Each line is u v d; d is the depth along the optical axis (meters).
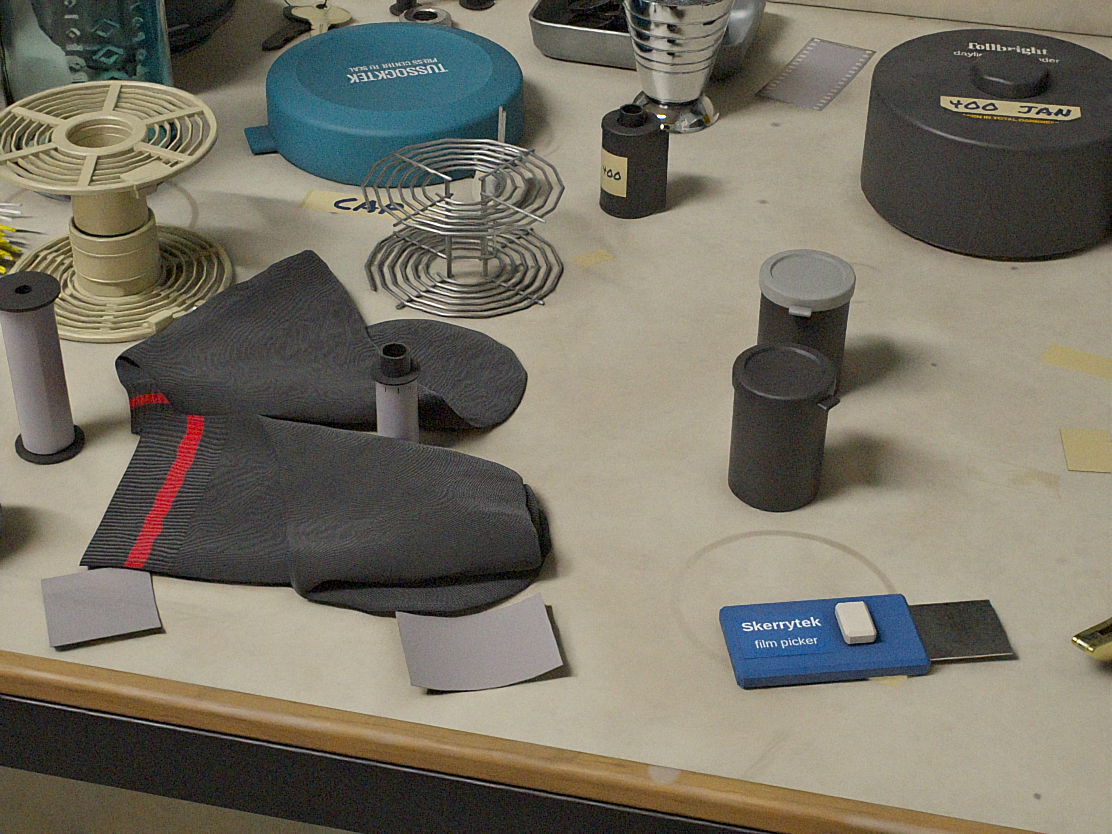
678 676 0.618
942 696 0.612
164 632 0.632
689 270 0.818
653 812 0.572
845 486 0.699
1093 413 0.737
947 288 0.809
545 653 0.619
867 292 0.805
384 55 0.914
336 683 0.614
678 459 0.711
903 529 0.680
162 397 0.732
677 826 0.571
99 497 0.689
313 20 1.000
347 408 0.713
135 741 0.604
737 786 0.564
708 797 0.562
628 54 0.961
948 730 0.600
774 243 0.836
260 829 0.649
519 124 0.902
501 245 0.829
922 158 0.815
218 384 0.724
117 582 0.649
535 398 0.741
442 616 0.640
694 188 0.875
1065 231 0.819
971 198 0.811
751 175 0.885
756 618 0.630
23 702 0.606
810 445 0.672
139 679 0.597
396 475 0.671
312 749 0.591
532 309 0.792
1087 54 0.864
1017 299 0.802
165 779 0.612
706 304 0.796
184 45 0.943
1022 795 0.579
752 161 0.896
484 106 0.874
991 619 0.636
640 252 0.829
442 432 0.722
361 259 0.822
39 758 0.620
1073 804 0.576
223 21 0.939
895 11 1.027
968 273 0.818
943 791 0.580
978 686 0.616
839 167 0.892
